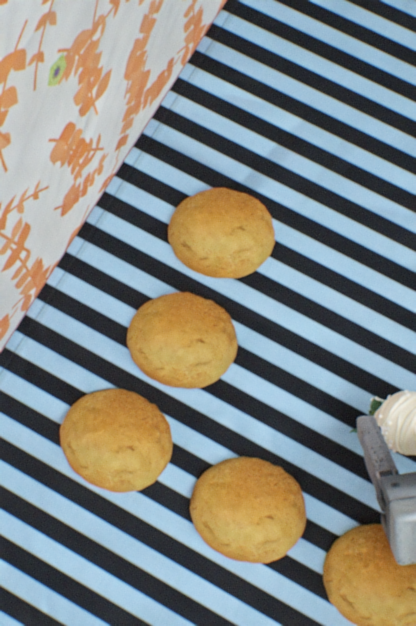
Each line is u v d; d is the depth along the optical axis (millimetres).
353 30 717
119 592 599
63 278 661
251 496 586
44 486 619
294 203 676
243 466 603
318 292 656
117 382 638
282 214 673
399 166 683
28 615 595
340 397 634
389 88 702
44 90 496
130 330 636
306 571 601
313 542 606
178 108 699
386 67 707
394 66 707
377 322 649
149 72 640
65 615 595
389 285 657
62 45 489
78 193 629
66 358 644
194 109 698
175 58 678
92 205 670
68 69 512
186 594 598
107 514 613
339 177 681
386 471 500
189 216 647
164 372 621
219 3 711
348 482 617
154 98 680
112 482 602
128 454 598
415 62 708
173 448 625
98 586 600
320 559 603
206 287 658
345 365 640
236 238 640
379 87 702
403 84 703
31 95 484
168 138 692
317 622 592
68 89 525
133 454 600
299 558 604
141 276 661
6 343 647
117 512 613
